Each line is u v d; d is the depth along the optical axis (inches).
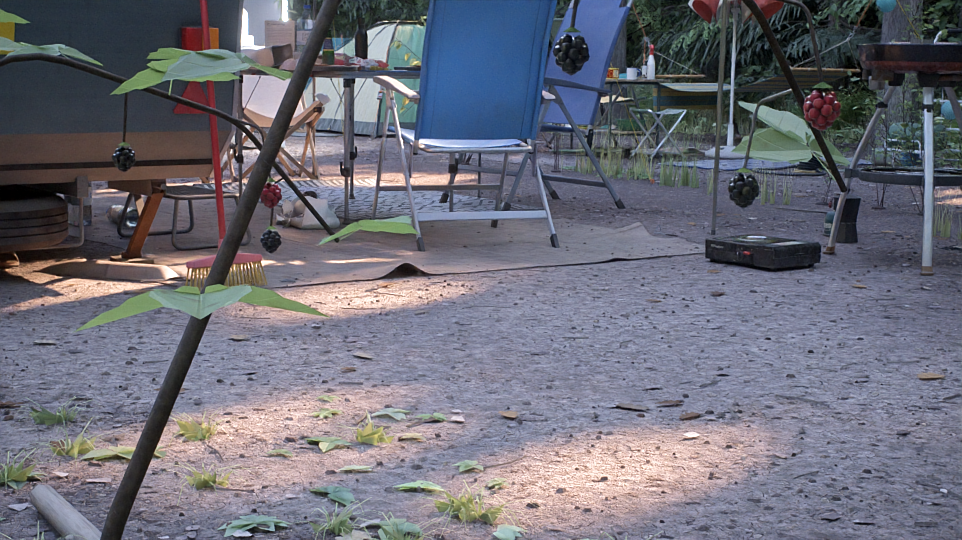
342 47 606.24
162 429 19.76
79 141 187.34
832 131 602.64
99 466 107.62
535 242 243.40
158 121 191.94
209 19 192.31
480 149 236.17
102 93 186.45
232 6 193.72
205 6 187.57
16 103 180.34
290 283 195.40
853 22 641.17
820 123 27.19
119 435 115.58
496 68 233.40
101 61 185.25
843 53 567.00
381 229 46.81
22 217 188.66
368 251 229.08
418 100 231.48
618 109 607.35
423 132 235.58
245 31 467.01
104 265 199.36
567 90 309.38
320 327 164.09
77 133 185.96
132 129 190.12
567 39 27.47
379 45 586.10
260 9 486.28
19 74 179.60
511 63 234.15
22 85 180.18
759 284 200.95
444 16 227.64
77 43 182.81
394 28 588.14
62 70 182.61
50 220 192.64
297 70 20.99
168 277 196.95
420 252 228.38
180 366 19.89
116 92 40.23
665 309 179.27
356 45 303.83
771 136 32.74
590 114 298.49
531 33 233.61
